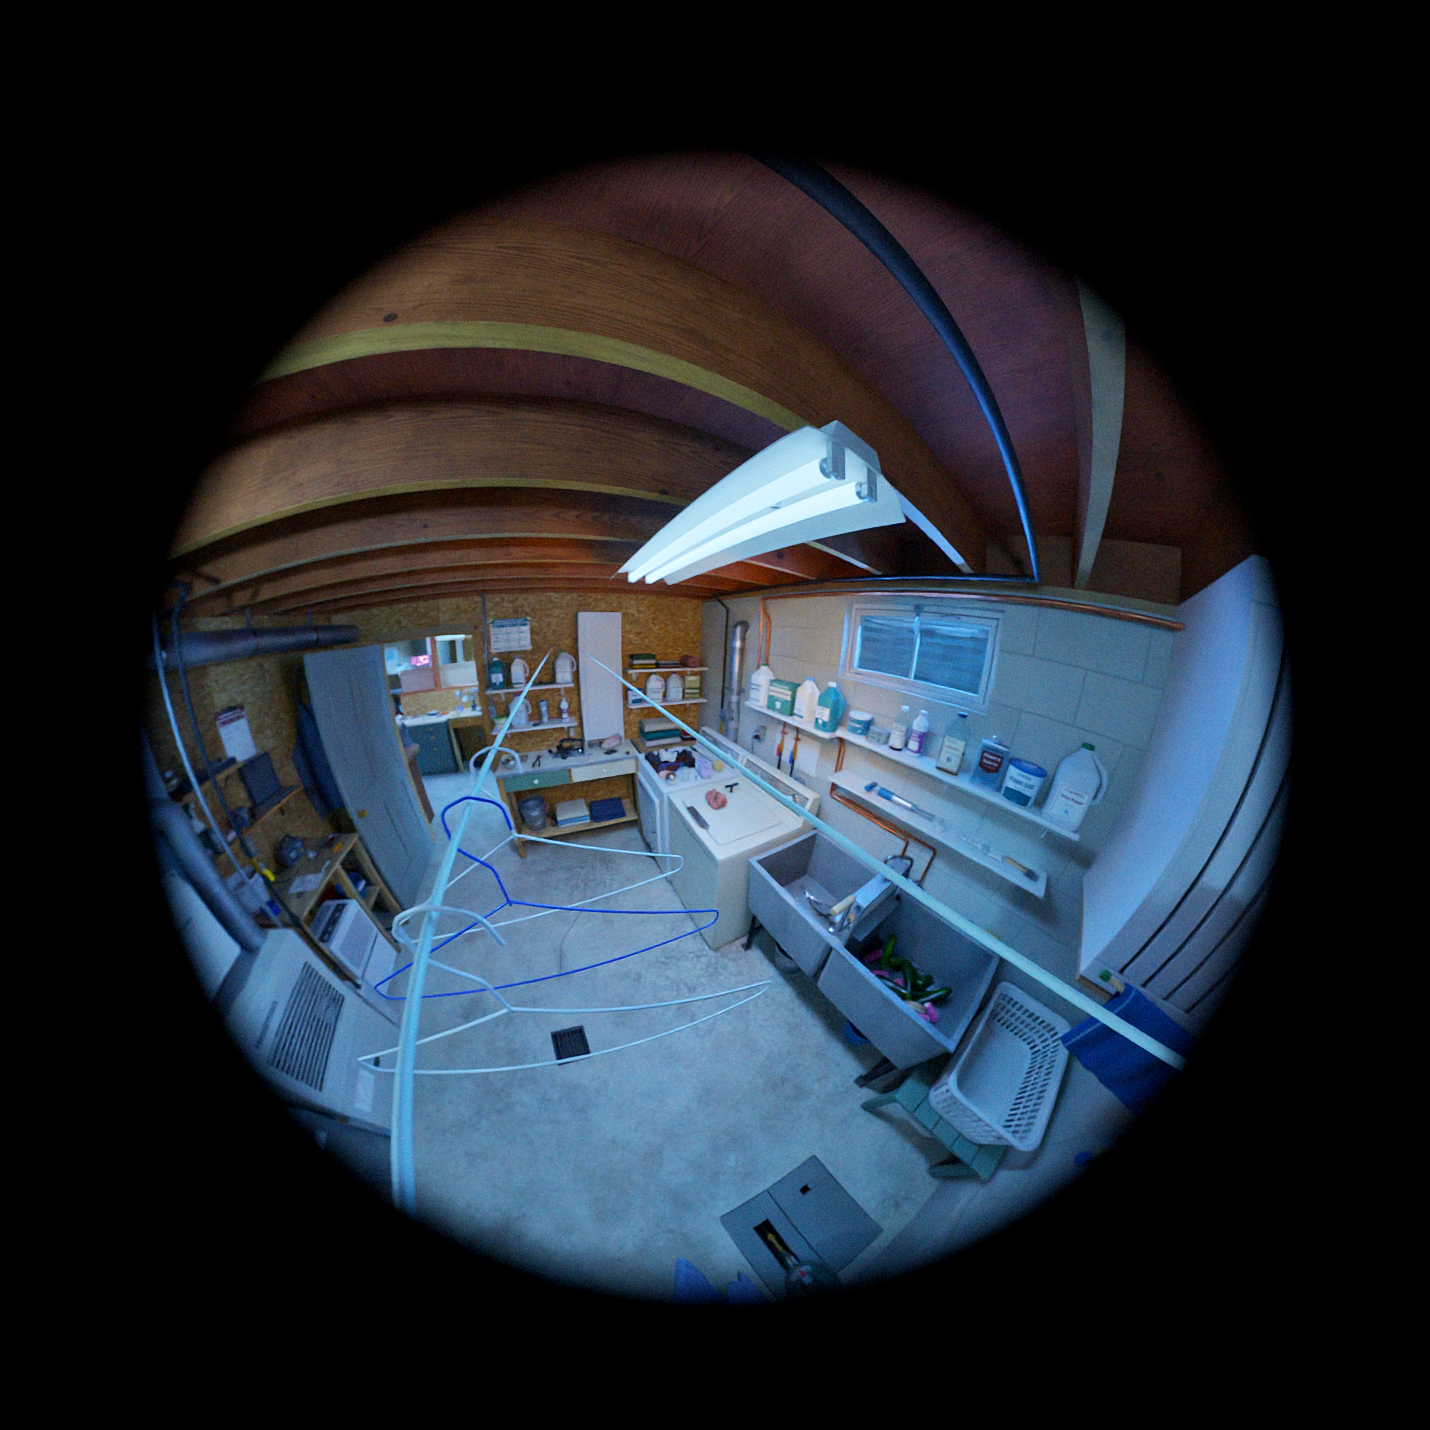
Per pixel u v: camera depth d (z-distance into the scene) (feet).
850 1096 2.311
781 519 1.730
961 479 1.740
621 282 0.364
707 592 7.846
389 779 4.861
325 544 1.182
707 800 6.028
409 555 2.488
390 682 14.851
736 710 7.791
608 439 1.554
